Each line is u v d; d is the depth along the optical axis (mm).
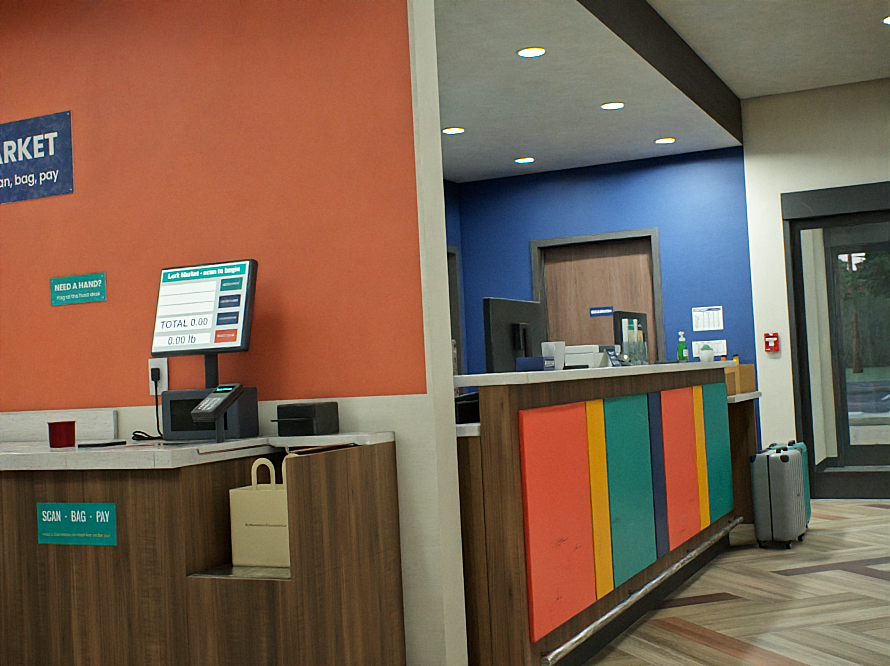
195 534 3086
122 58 3913
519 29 5287
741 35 6774
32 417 4044
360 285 3483
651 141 8117
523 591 3474
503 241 9284
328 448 3463
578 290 9117
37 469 3225
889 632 4252
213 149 3737
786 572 5538
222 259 3714
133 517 3119
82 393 3973
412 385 3399
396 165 3433
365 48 3487
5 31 4160
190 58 3783
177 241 3797
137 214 3875
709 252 8541
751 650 4094
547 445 3697
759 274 8376
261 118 3654
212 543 3151
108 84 3939
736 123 8244
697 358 8570
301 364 3574
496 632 3485
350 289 3499
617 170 8866
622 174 8847
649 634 4415
